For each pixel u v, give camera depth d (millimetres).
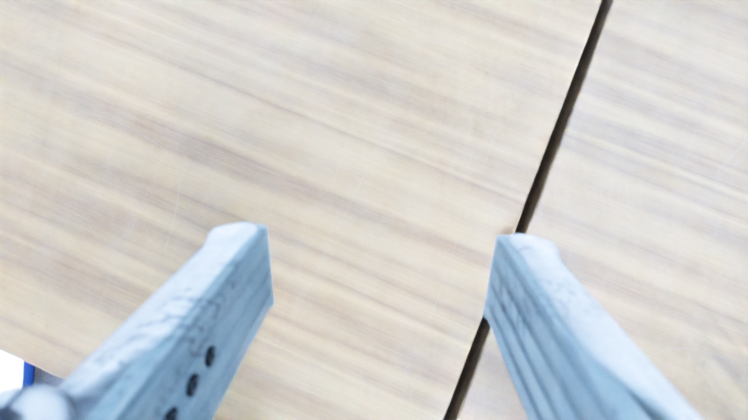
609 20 387
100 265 373
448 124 380
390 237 369
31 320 369
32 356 365
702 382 347
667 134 373
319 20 395
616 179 370
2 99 395
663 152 371
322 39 393
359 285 365
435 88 384
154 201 379
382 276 365
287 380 357
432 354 356
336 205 374
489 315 97
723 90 376
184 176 381
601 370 54
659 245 362
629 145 373
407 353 357
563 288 71
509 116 379
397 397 353
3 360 978
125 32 399
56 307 370
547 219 367
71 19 403
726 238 361
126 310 368
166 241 374
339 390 355
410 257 366
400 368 355
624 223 365
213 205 377
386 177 375
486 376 353
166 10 401
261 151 382
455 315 359
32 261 375
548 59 385
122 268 372
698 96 376
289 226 373
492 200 370
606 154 372
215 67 393
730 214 363
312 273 367
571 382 57
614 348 57
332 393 354
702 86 377
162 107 389
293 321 363
